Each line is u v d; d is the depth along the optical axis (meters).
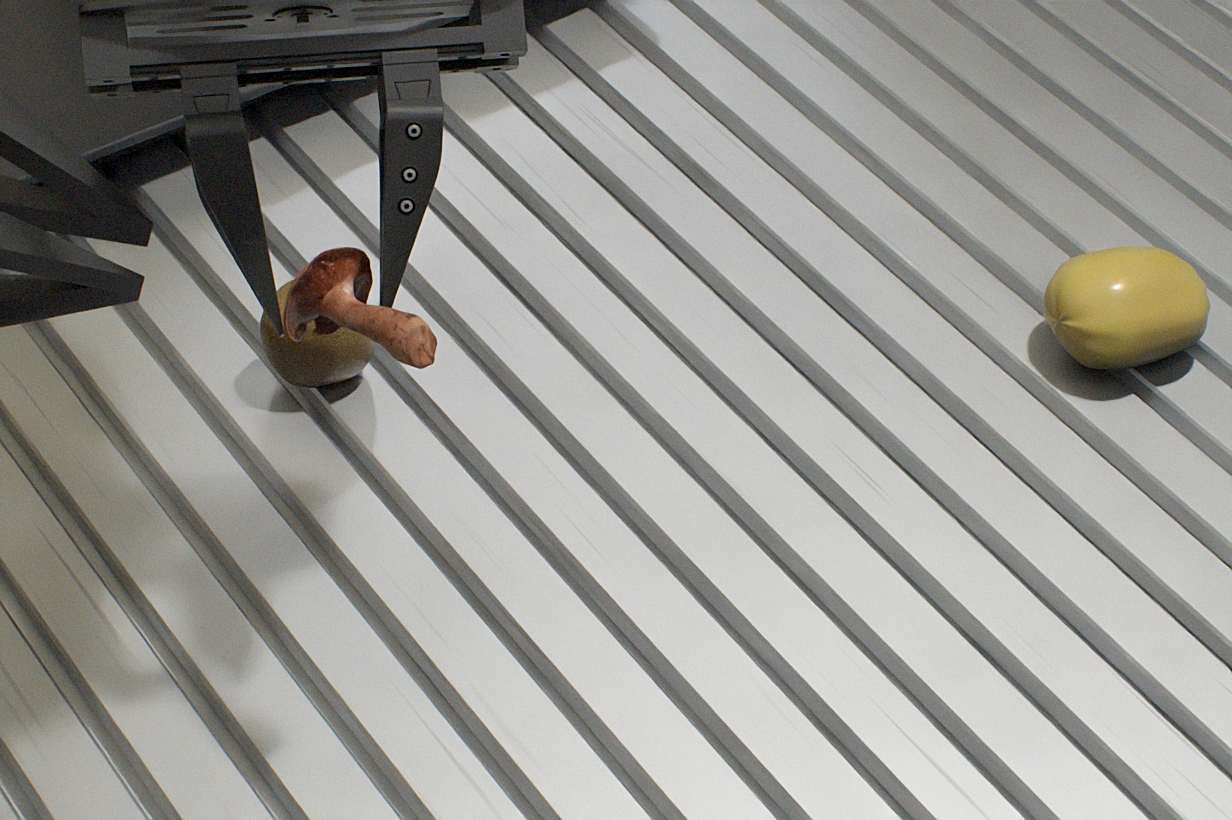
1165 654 0.941
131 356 1.038
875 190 1.133
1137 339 1.020
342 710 0.913
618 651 0.932
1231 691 0.929
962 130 1.167
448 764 0.892
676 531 0.977
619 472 0.999
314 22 0.844
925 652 0.937
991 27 1.227
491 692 0.916
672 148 1.155
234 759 0.905
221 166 0.797
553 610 0.946
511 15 0.821
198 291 1.068
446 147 1.145
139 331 1.066
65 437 1.003
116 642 0.927
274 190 1.118
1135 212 1.129
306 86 1.174
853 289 1.084
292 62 0.811
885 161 1.148
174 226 1.099
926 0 1.241
